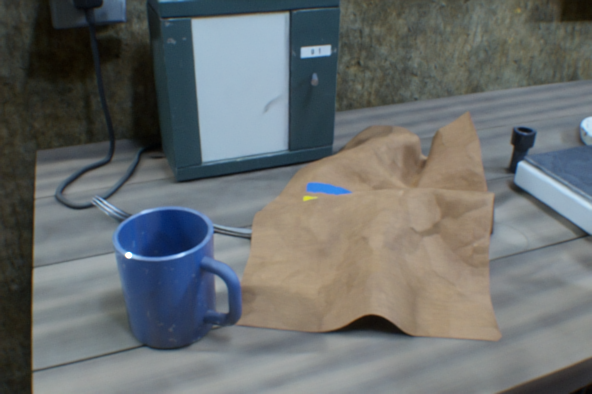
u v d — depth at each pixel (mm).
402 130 773
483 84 1061
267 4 660
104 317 507
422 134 880
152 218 491
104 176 744
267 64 699
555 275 570
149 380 445
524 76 1088
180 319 459
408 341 486
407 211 567
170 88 664
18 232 865
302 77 719
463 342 486
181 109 680
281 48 696
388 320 509
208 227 466
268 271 564
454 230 561
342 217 595
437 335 492
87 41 778
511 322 508
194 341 478
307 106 740
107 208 648
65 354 467
